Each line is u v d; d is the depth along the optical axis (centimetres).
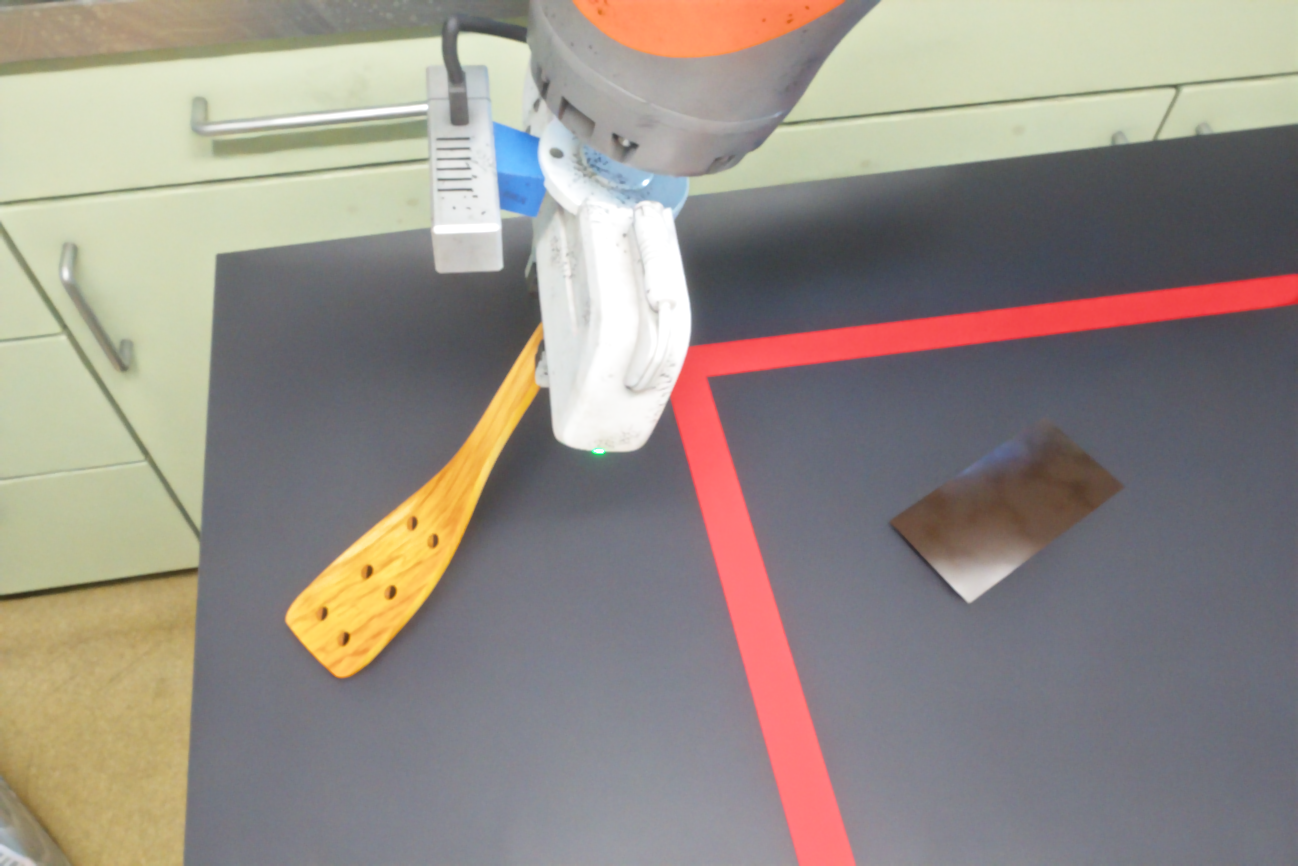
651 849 50.8
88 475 110.0
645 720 54.6
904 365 68.7
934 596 59.0
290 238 89.4
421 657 56.3
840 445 64.9
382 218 89.4
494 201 39.0
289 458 63.6
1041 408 66.8
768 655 56.7
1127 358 69.4
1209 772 53.5
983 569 59.2
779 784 52.7
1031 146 95.8
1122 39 87.8
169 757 125.2
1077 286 73.1
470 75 42.4
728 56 31.8
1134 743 54.3
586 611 58.1
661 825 51.5
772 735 54.2
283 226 88.2
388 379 67.2
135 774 124.0
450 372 67.7
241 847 50.5
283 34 72.5
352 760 53.1
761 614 58.1
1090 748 54.1
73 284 84.7
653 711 54.9
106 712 128.2
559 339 42.1
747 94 33.7
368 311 70.5
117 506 115.2
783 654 56.8
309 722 54.2
